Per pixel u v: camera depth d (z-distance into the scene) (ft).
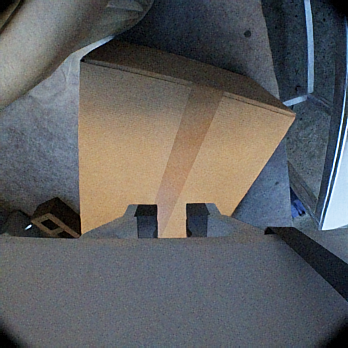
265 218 1.881
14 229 1.489
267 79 1.066
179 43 0.936
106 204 0.919
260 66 1.020
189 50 0.959
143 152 0.749
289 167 2.544
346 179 1.458
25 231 1.574
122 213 0.964
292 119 0.689
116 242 0.174
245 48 0.962
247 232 0.231
